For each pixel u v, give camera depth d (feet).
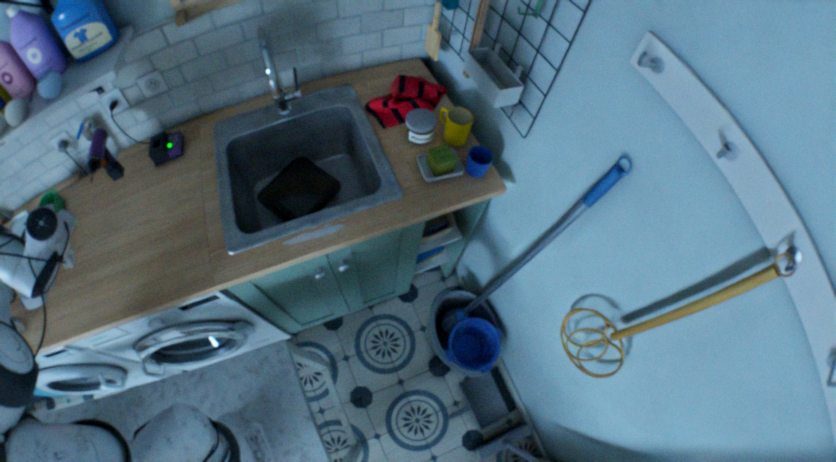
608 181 1.995
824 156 0.714
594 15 1.653
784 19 0.668
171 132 3.178
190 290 2.458
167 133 3.095
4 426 0.480
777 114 0.884
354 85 3.609
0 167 2.043
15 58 1.328
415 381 5.021
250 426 2.323
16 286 1.170
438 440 4.630
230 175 3.026
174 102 2.967
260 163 3.661
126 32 1.947
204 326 3.130
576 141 2.272
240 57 2.937
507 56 2.631
